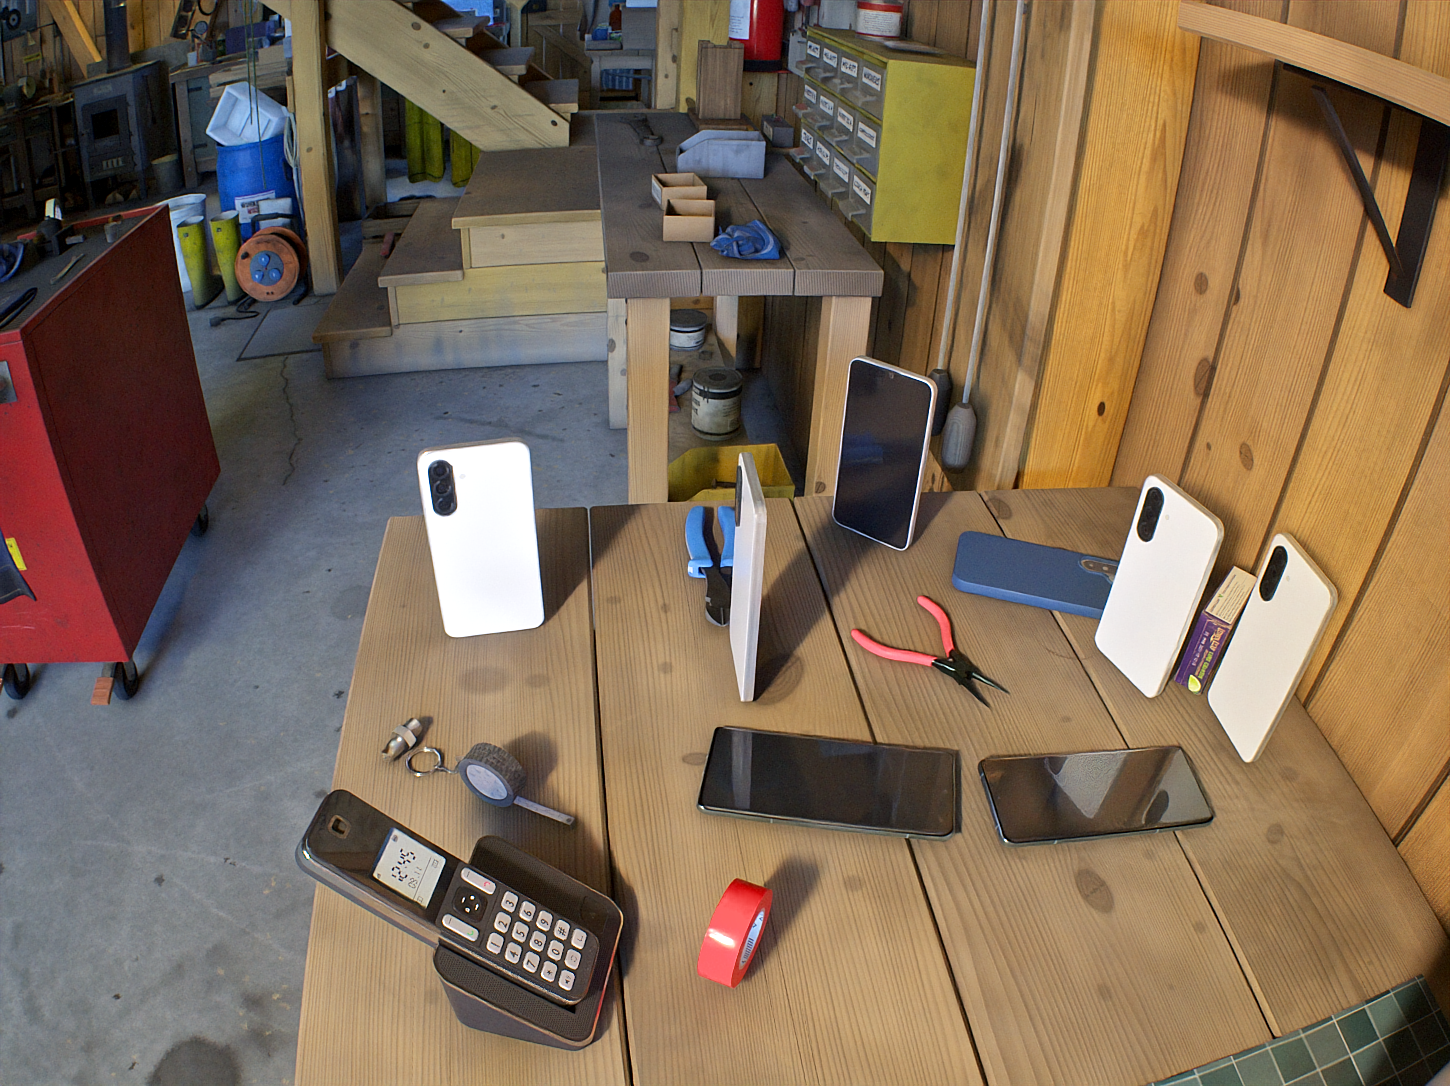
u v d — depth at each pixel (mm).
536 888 495
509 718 657
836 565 817
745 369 3101
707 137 1763
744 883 494
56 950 1248
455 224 2735
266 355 3138
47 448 1365
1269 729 607
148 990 1234
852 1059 461
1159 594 662
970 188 945
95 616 1587
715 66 2067
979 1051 466
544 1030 440
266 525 2297
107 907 1346
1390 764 585
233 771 1643
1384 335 574
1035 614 775
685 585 787
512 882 488
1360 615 626
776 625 751
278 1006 1262
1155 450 922
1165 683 680
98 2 4950
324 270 3547
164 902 1380
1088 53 696
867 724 670
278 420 2749
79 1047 1113
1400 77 343
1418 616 560
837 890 554
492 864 487
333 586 2114
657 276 1276
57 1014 1149
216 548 2208
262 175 3687
